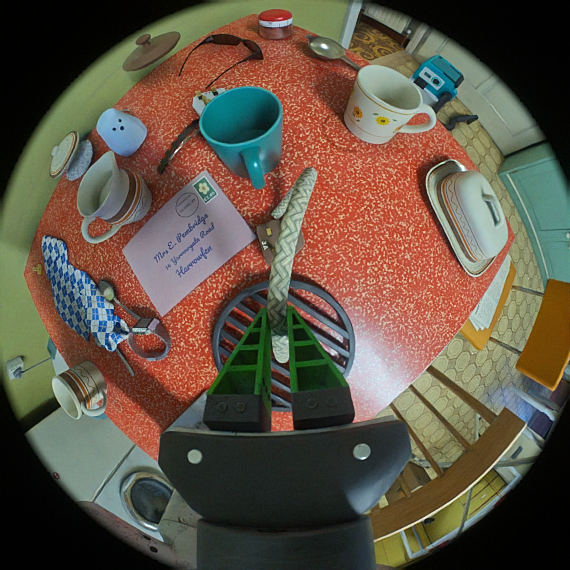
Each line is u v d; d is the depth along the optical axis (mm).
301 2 210
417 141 248
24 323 349
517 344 1087
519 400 1172
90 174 168
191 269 267
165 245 263
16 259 239
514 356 1100
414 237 266
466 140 912
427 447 1175
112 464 724
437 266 271
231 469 55
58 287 270
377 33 782
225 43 214
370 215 263
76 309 272
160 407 297
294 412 75
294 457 58
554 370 259
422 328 281
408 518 225
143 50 108
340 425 78
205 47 218
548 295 371
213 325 279
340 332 263
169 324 279
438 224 264
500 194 953
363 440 60
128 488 673
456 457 1218
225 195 257
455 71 559
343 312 259
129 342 258
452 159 235
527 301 1046
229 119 204
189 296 275
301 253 269
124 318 279
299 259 270
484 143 905
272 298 124
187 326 280
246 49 223
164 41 109
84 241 263
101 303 258
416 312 278
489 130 846
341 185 259
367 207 262
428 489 266
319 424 76
